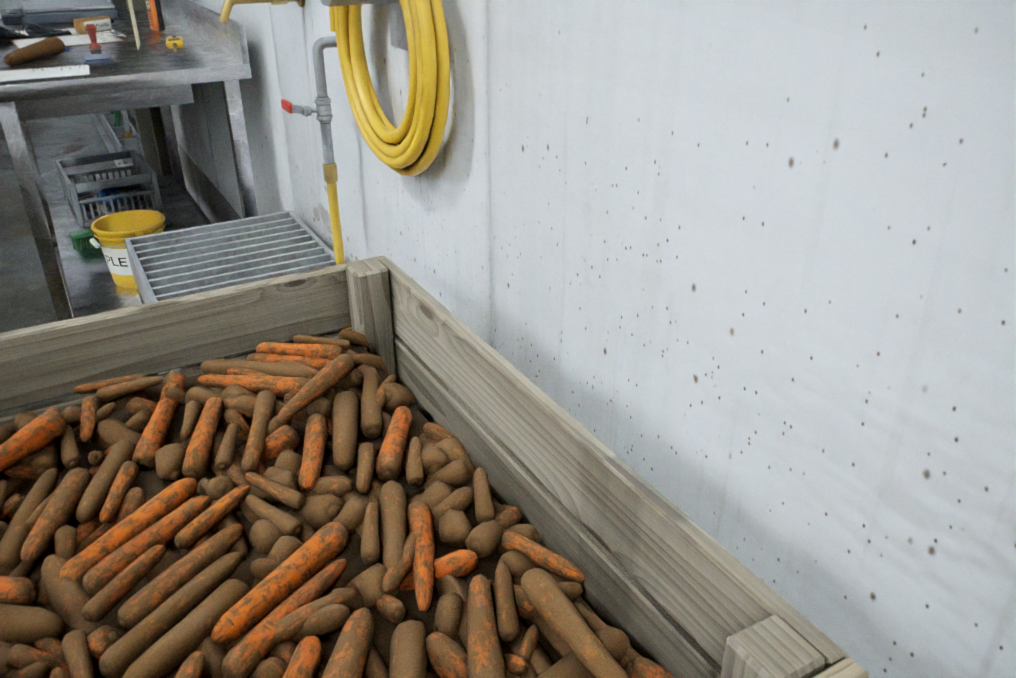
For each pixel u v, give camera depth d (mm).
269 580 815
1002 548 654
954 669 722
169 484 1003
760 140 776
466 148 1319
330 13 1510
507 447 1100
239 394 1143
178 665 757
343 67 1523
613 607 944
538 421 1002
